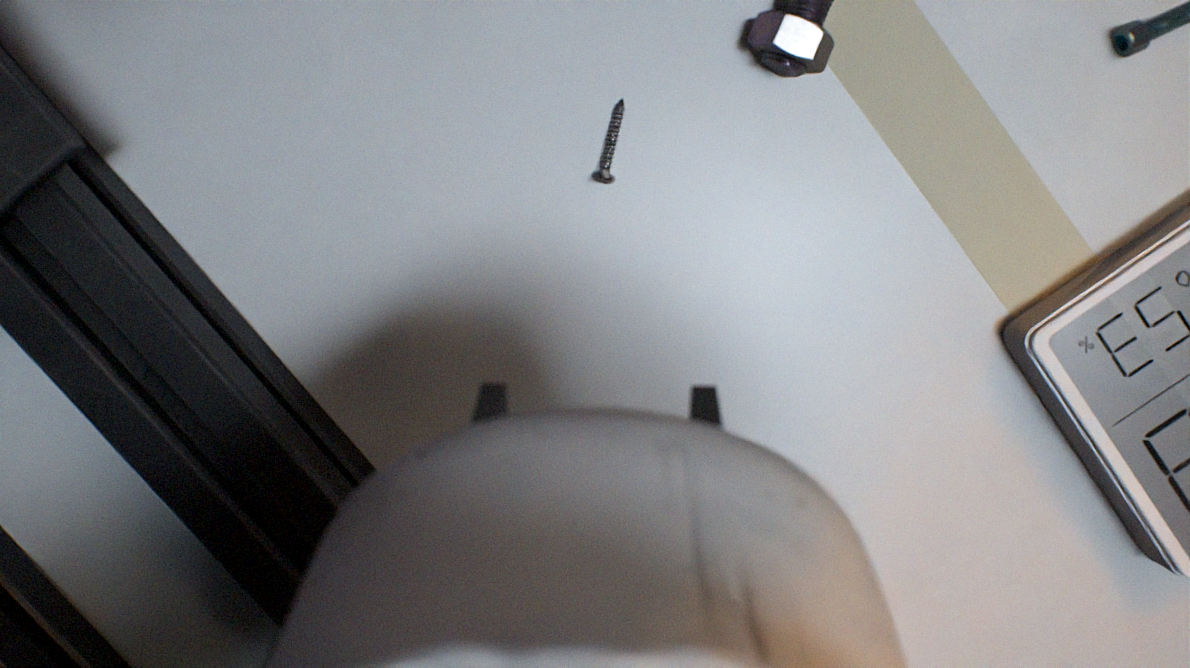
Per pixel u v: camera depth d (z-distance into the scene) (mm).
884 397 294
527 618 81
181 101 279
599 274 288
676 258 287
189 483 254
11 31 276
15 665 266
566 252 287
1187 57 281
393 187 283
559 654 62
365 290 288
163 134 280
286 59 278
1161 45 280
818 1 259
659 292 289
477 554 90
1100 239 288
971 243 288
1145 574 304
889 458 297
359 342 290
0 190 237
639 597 83
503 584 85
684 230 286
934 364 293
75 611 298
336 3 276
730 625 82
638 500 96
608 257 287
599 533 91
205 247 285
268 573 258
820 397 294
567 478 98
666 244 287
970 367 293
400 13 276
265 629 303
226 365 254
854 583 98
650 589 84
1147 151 285
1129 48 273
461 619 82
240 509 257
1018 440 297
